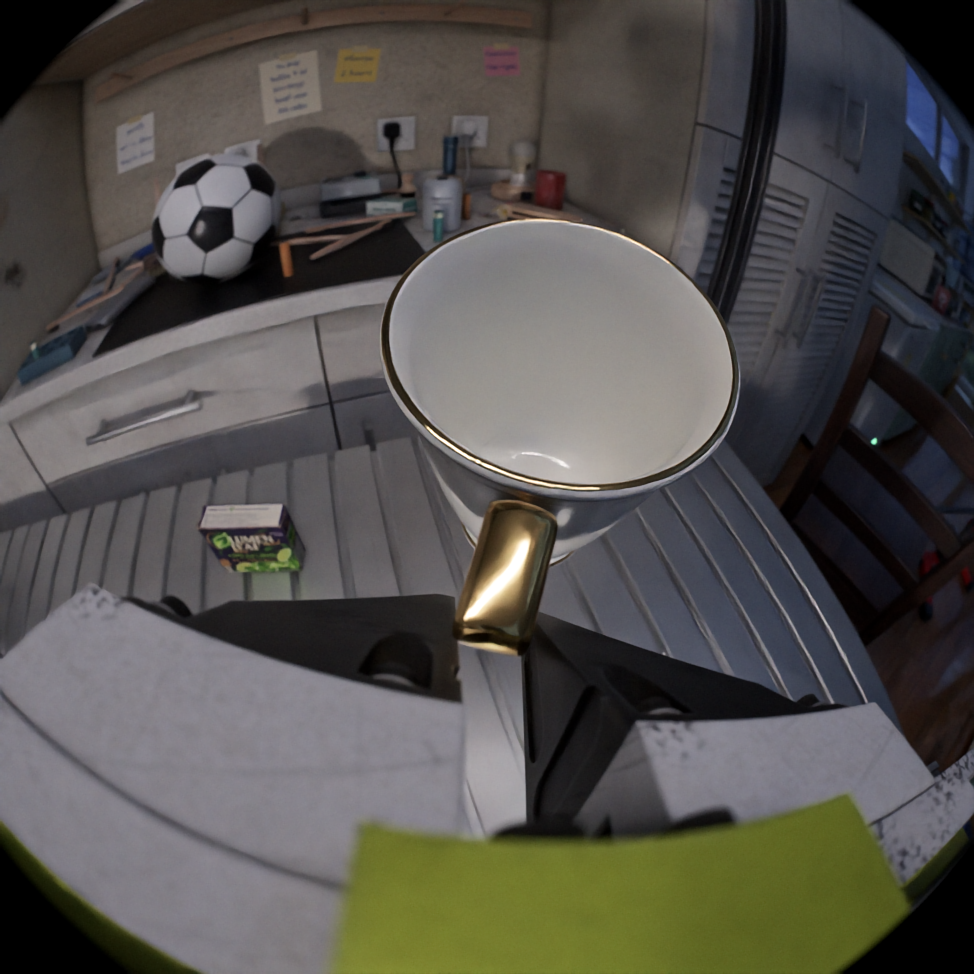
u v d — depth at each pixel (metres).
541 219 0.117
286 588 0.401
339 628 0.056
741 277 0.467
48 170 0.349
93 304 0.515
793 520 0.824
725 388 0.096
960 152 0.930
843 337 0.949
